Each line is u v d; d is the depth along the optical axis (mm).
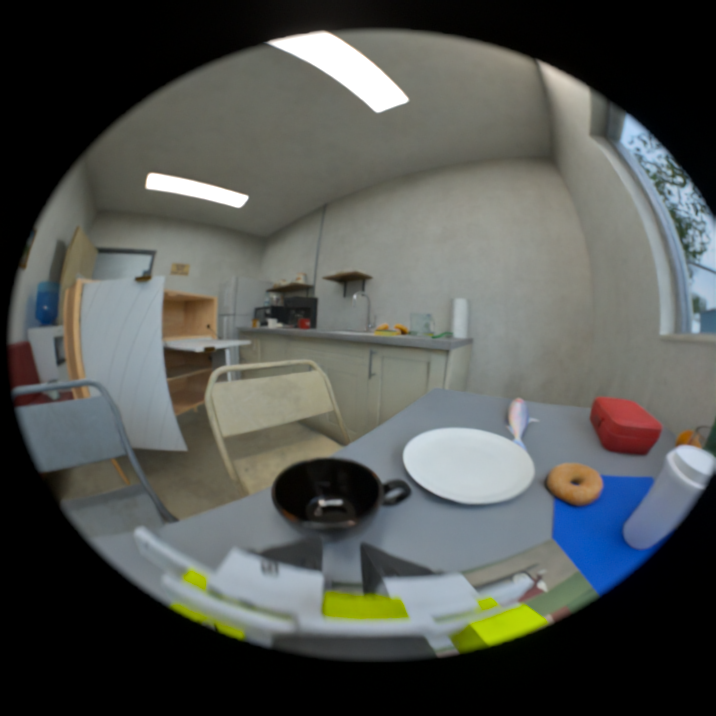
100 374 362
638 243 275
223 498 596
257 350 1791
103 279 1324
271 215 2129
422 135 835
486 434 315
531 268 1010
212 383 465
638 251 292
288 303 1715
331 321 1998
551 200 807
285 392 618
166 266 1679
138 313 463
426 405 510
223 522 107
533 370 1062
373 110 592
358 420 1118
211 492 605
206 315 1293
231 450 1017
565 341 935
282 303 2508
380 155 1129
